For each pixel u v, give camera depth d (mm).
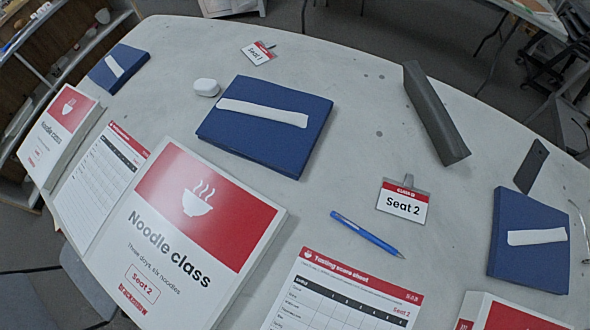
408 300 291
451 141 321
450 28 1663
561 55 873
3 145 950
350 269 323
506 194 312
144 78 565
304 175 397
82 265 634
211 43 591
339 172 393
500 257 271
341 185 383
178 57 583
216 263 312
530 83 1182
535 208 290
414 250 323
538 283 236
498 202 314
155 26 698
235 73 522
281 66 517
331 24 1736
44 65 1160
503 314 216
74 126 479
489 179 352
